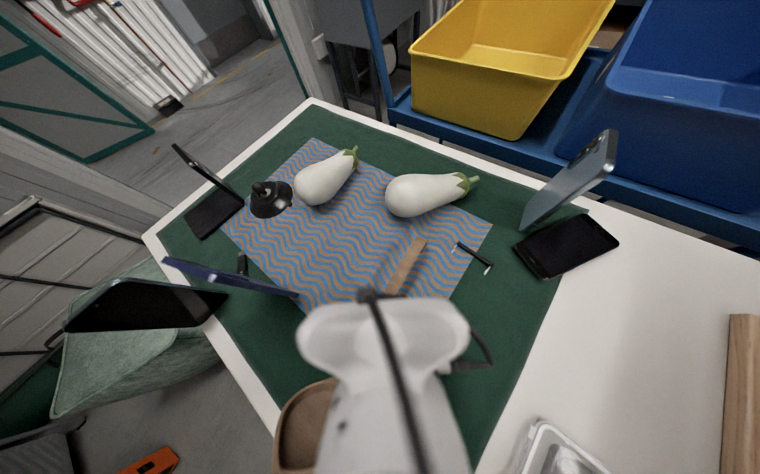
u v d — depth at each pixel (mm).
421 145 436
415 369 94
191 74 2283
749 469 178
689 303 249
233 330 316
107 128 1865
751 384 200
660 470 196
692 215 323
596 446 208
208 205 436
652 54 461
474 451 219
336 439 81
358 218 374
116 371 617
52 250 931
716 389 214
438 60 406
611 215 310
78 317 197
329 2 1083
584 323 256
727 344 228
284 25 1257
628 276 271
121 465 863
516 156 427
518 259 300
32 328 995
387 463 67
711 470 191
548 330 258
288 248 368
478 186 366
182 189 1612
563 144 393
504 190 355
